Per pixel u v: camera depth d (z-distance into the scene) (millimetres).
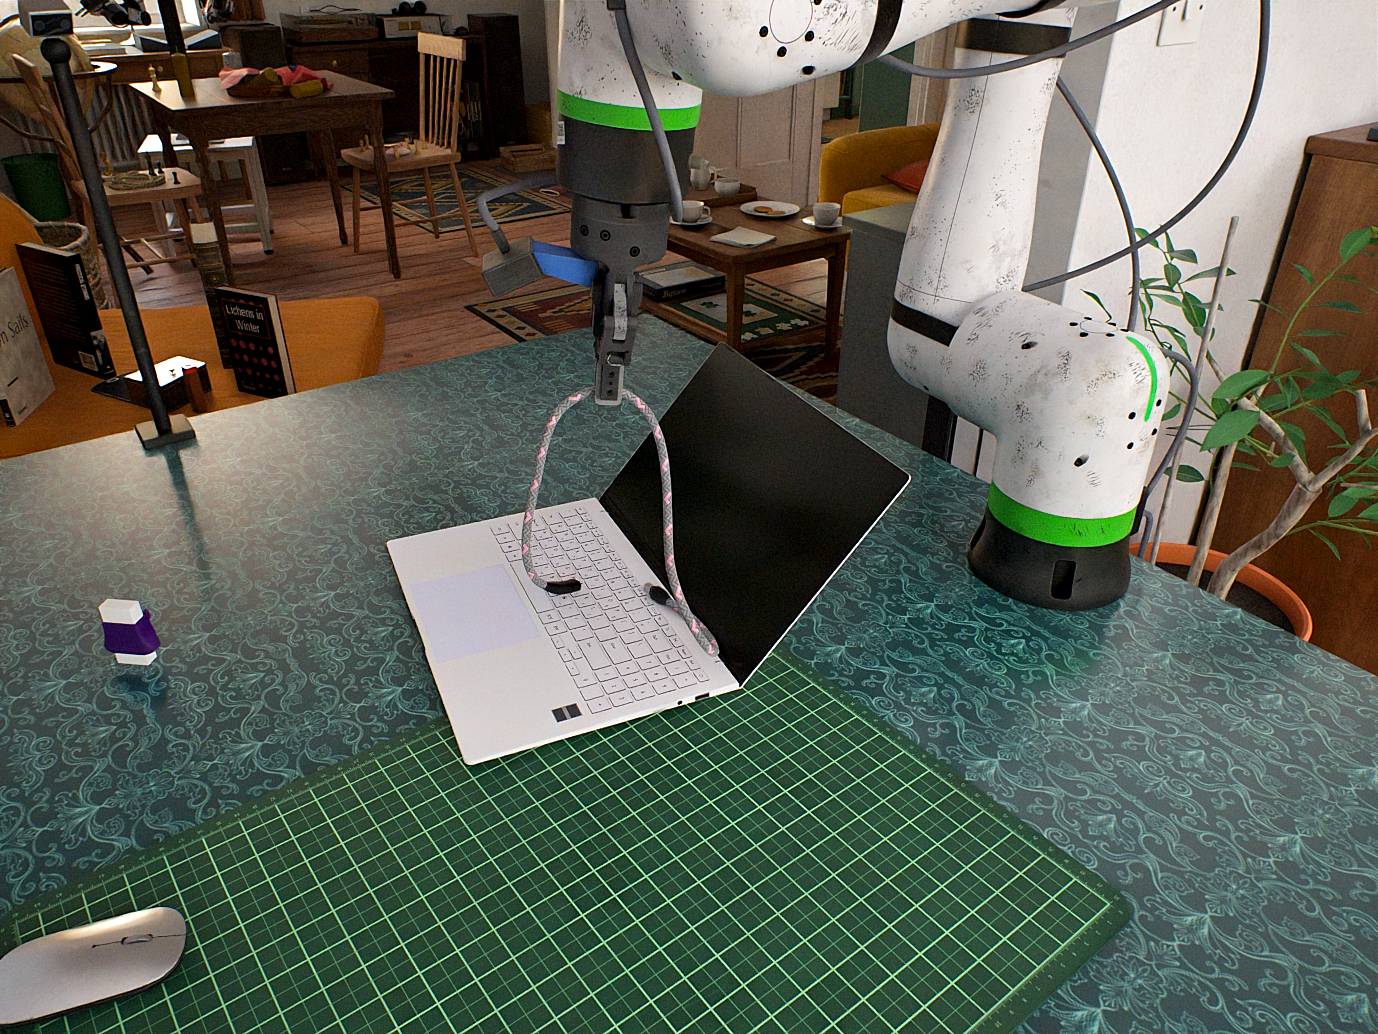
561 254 769
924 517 1097
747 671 840
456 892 666
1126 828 718
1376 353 1617
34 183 4942
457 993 603
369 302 2624
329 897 662
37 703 832
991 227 950
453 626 905
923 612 945
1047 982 610
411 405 1351
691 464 1027
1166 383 864
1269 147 1555
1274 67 1469
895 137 3949
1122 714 823
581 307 3910
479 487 1154
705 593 921
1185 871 686
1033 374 887
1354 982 614
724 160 4896
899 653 891
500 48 6160
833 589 977
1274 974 618
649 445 1097
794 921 647
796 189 5218
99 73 3839
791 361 3428
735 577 903
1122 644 903
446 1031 582
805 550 856
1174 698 840
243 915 650
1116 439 867
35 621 930
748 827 715
